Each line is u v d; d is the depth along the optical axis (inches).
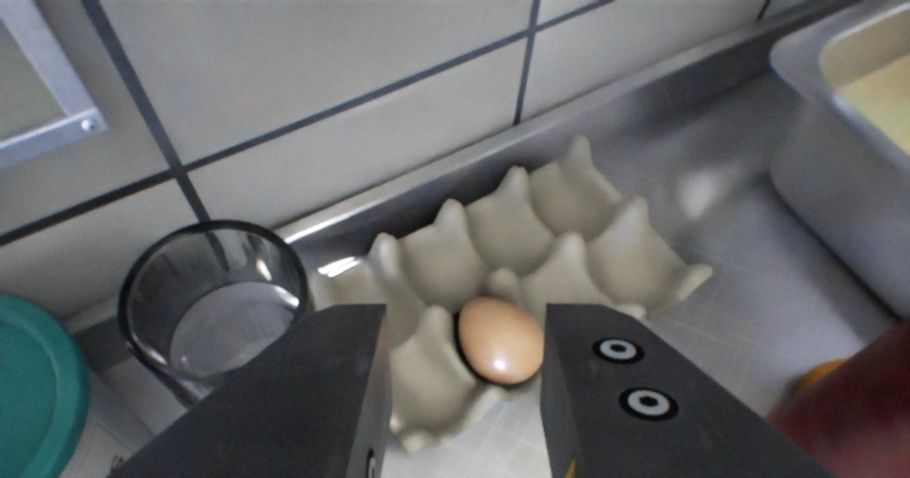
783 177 16.90
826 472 3.27
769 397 15.20
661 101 18.11
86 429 10.42
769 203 17.64
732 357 15.65
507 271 14.92
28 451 9.71
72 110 10.17
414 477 14.39
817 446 9.66
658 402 3.77
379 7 11.83
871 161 14.26
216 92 11.59
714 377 15.42
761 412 15.04
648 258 16.26
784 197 17.20
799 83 14.27
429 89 14.16
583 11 14.72
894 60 17.27
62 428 9.66
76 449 10.20
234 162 13.13
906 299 15.26
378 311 4.89
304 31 11.46
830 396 9.37
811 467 3.31
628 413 3.71
